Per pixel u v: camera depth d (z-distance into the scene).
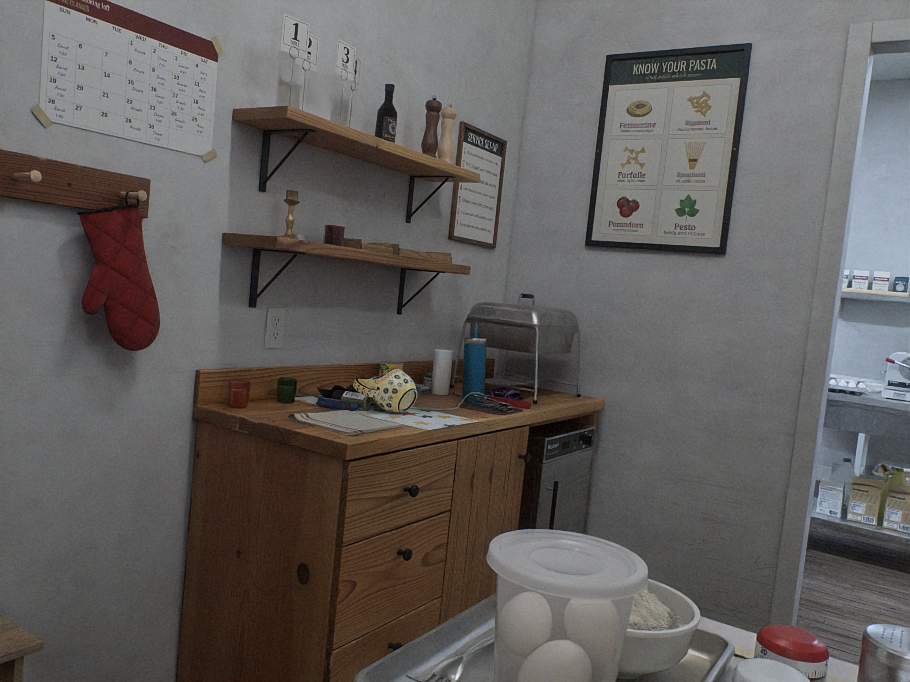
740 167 2.724
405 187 2.580
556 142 3.112
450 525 2.082
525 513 2.599
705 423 2.791
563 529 2.781
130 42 1.689
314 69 2.055
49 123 1.563
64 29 1.565
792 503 2.619
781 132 2.650
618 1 2.969
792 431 2.632
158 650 1.957
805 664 0.672
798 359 2.621
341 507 1.703
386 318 2.581
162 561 1.934
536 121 3.161
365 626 1.811
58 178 1.574
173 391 1.899
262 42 1.998
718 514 2.766
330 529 1.718
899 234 6.015
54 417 1.651
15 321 1.557
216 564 1.924
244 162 1.997
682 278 2.836
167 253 1.836
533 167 3.169
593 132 3.025
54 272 1.612
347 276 2.389
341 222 2.336
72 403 1.681
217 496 1.922
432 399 2.465
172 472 1.926
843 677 0.755
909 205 5.978
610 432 2.988
